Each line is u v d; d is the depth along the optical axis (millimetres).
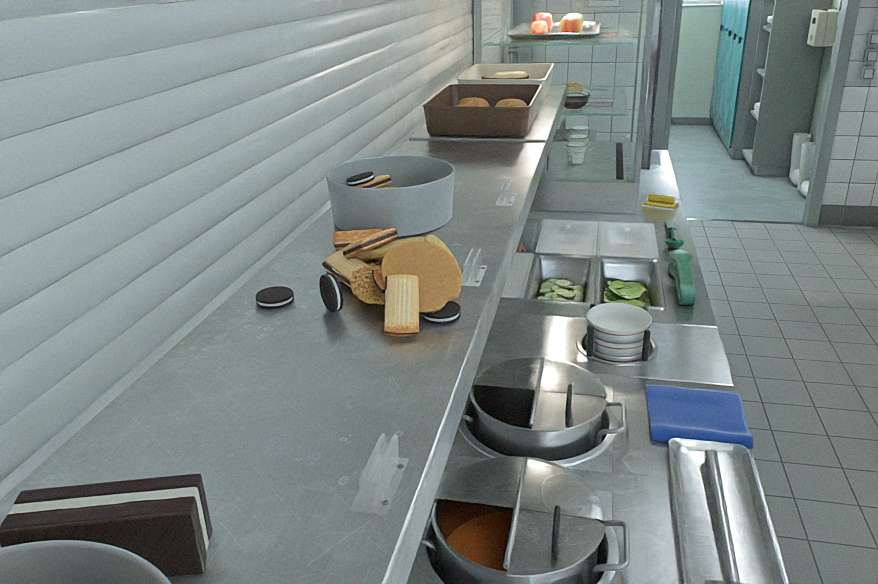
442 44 2643
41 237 793
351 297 889
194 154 1075
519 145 1588
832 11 5206
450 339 782
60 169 811
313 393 692
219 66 1129
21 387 773
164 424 653
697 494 1176
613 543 1083
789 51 5617
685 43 7619
